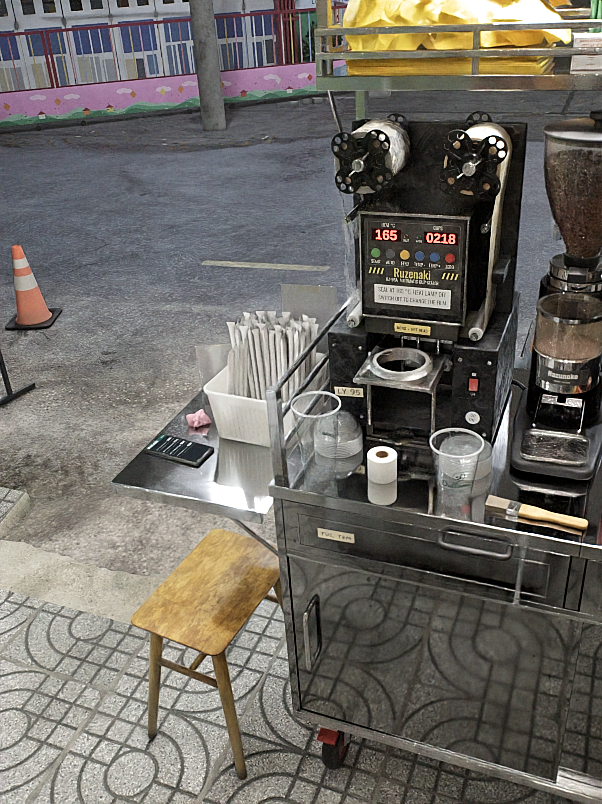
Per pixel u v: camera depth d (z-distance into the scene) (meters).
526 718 1.577
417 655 1.605
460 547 1.373
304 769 1.957
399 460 1.554
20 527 2.883
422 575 1.481
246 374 1.819
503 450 1.563
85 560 2.700
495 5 1.345
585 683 1.500
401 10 1.389
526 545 1.352
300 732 2.051
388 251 1.443
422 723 1.703
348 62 1.447
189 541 2.756
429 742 1.726
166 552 2.712
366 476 1.514
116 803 1.908
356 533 1.491
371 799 1.878
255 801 1.891
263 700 2.146
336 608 1.626
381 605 1.573
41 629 2.427
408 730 1.732
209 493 1.648
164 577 2.602
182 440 1.818
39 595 2.560
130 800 1.912
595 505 1.396
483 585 1.437
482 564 1.414
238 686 2.192
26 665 2.304
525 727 1.591
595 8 1.368
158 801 1.906
